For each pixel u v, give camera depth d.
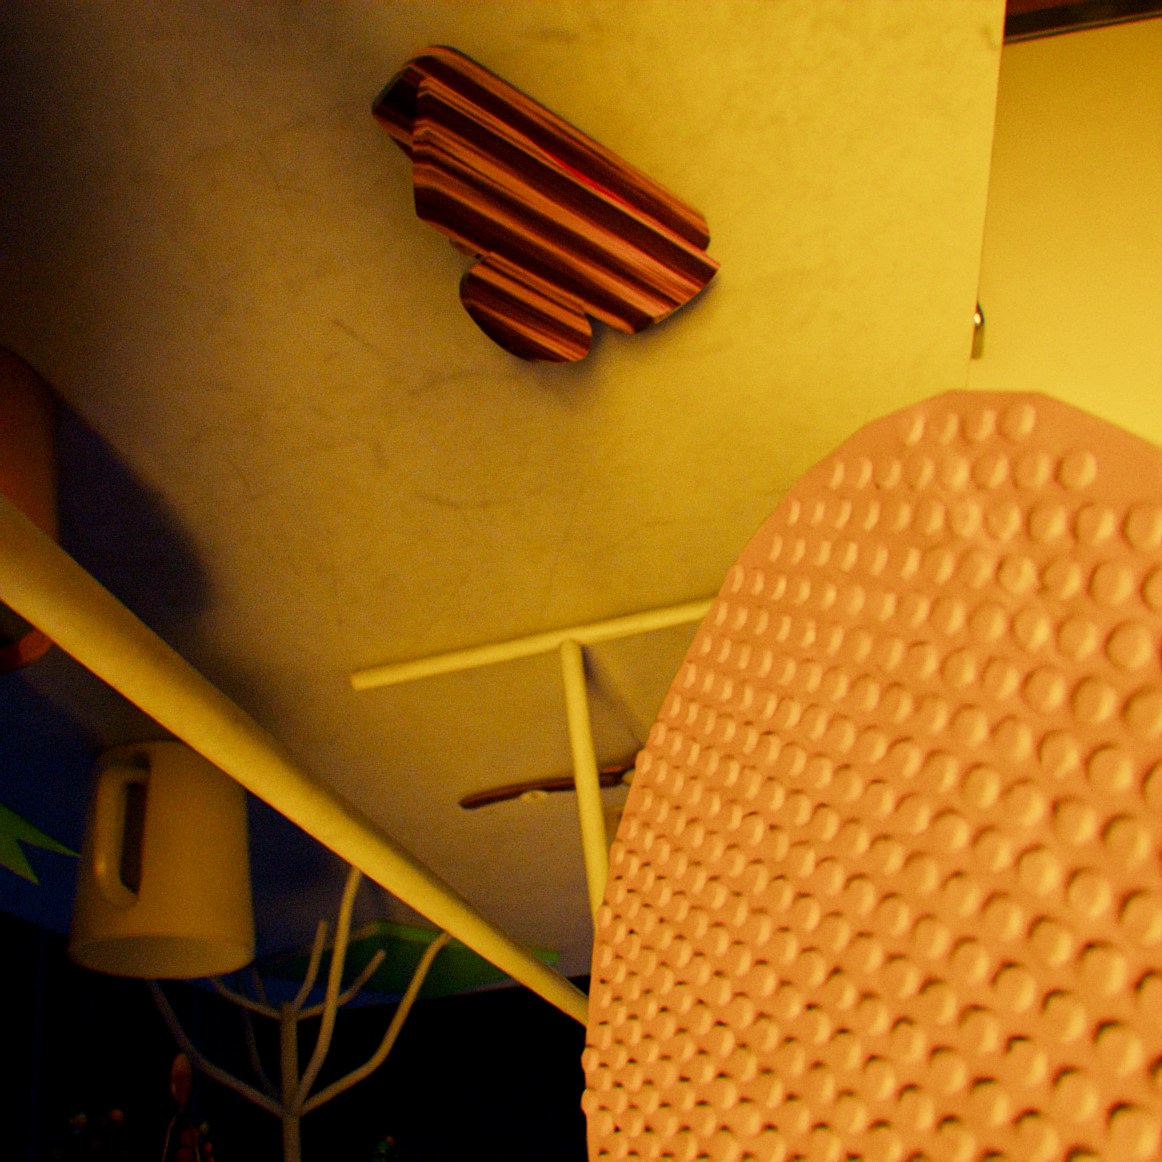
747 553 0.119
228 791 0.551
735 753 0.111
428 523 0.418
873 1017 0.080
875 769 0.088
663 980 0.111
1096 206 0.729
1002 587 0.079
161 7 0.234
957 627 0.083
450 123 0.250
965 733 0.078
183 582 0.431
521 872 0.799
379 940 0.882
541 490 0.409
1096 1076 0.060
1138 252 0.703
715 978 0.102
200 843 0.521
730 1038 0.098
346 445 0.373
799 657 0.104
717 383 0.370
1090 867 0.065
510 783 0.649
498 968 1.014
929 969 0.076
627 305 0.294
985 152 0.298
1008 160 0.765
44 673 0.477
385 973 0.984
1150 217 0.715
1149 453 0.069
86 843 0.522
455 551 0.436
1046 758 0.070
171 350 0.325
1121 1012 0.060
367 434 0.370
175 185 0.276
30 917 0.778
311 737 0.564
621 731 0.604
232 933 0.511
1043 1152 0.061
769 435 0.398
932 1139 0.071
